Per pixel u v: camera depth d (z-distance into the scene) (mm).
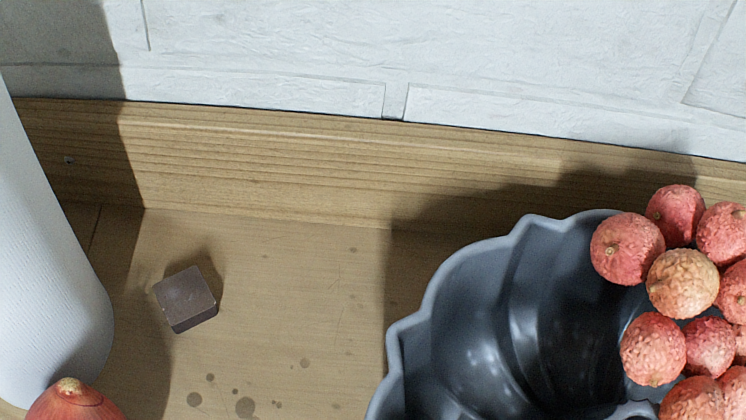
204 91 355
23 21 304
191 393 351
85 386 279
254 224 422
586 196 392
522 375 376
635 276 279
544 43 318
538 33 313
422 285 409
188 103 364
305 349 375
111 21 310
